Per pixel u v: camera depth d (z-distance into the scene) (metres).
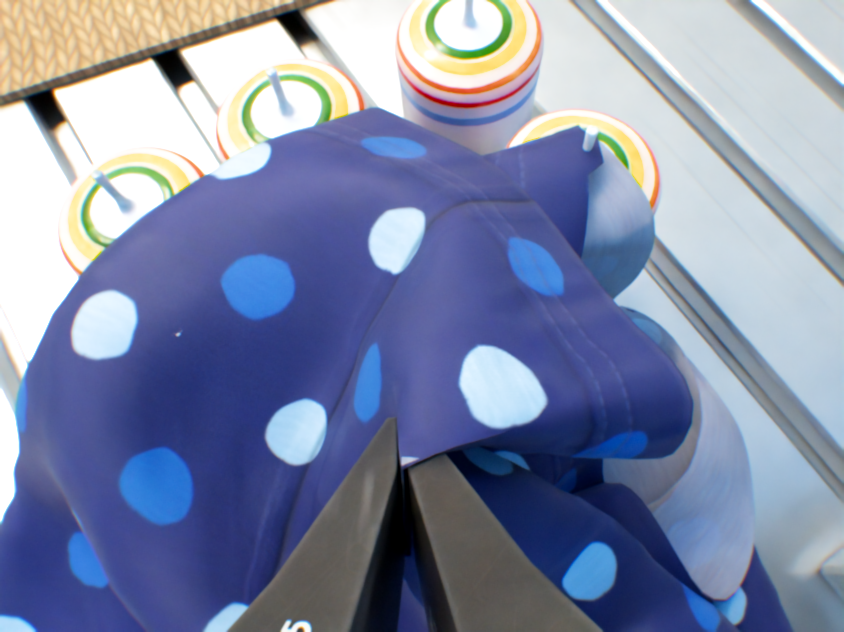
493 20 0.176
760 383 0.211
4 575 0.163
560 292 0.125
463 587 0.069
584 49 0.245
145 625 0.124
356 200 0.136
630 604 0.146
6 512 0.164
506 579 0.070
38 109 0.256
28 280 0.222
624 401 0.111
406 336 0.108
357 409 0.120
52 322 0.138
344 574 0.072
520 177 0.149
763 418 0.198
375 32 0.251
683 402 0.118
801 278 0.212
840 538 0.186
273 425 0.141
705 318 0.218
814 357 0.204
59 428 0.130
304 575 0.072
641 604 0.146
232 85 0.246
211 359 0.137
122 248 0.140
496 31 0.175
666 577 0.151
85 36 0.251
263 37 0.252
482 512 0.081
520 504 0.128
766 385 0.209
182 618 0.121
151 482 0.129
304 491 0.140
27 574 0.163
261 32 0.253
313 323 0.138
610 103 0.237
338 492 0.087
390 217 0.133
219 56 0.250
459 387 0.099
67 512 0.157
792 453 0.195
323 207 0.137
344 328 0.137
